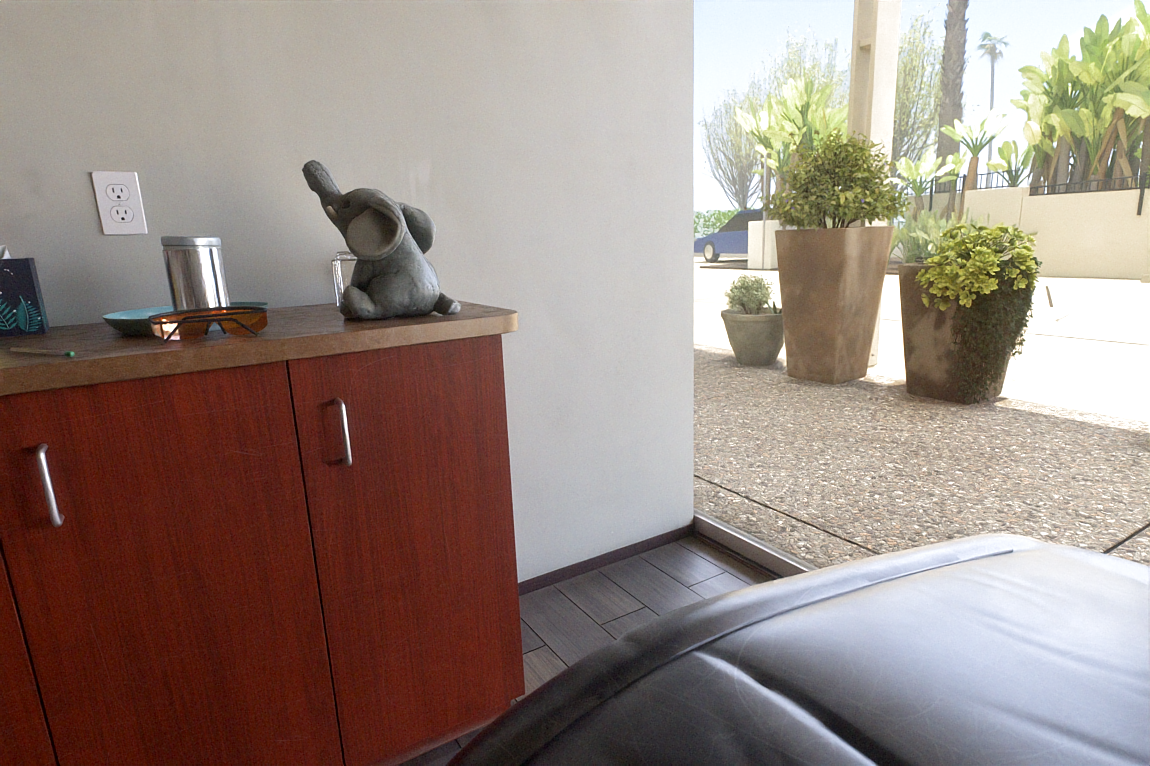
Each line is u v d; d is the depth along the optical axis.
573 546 1.922
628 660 0.463
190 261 1.044
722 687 0.421
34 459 0.823
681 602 1.782
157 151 1.236
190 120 1.255
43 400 0.818
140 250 1.249
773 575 1.891
